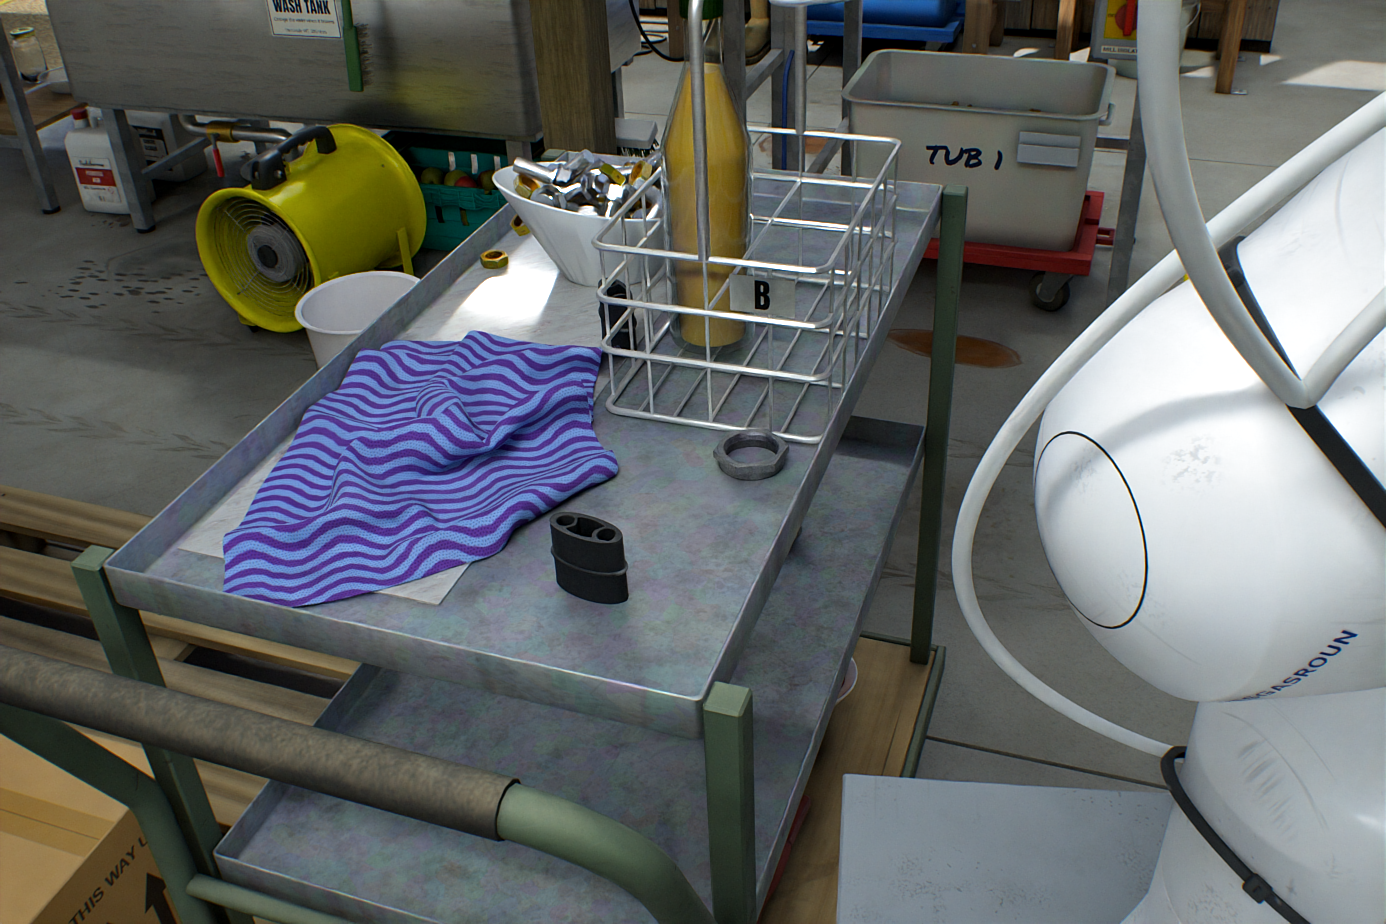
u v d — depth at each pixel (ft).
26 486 8.652
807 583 4.406
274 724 2.149
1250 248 0.980
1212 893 1.362
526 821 1.997
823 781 5.080
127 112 12.941
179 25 10.527
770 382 3.269
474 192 10.894
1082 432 0.998
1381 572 0.885
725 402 3.525
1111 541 0.969
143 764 4.502
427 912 3.362
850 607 4.294
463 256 4.235
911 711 5.372
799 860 4.769
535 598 2.875
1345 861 1.210
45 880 4.094
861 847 2.113
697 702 2.457
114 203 12.486
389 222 10.122
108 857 4.271
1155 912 1.512
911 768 5.108
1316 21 16.206
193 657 7.159
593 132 8.952
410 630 2.803
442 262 4.113
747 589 2.869
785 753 3.771
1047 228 9.667
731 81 9.763
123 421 9.299
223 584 2.955
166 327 10.500
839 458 5.021
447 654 2.624
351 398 3.607
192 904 3.393
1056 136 9.151
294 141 9.632
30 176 13.570
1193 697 1.011
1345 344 0.788
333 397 3.590
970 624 1.255
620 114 12.048
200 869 3.464
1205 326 0.947
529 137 10.187
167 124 12.839
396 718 3.956
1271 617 0.904
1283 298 0.915
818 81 14.913
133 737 2.218
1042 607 7.202
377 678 4.105
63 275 11.441
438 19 9.713
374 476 3.193
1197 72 14.688
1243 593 0.906
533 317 3.972
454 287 4.185
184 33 10.554
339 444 3.391
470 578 2.943
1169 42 0.519
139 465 8.806
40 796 4.393
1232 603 0.913
